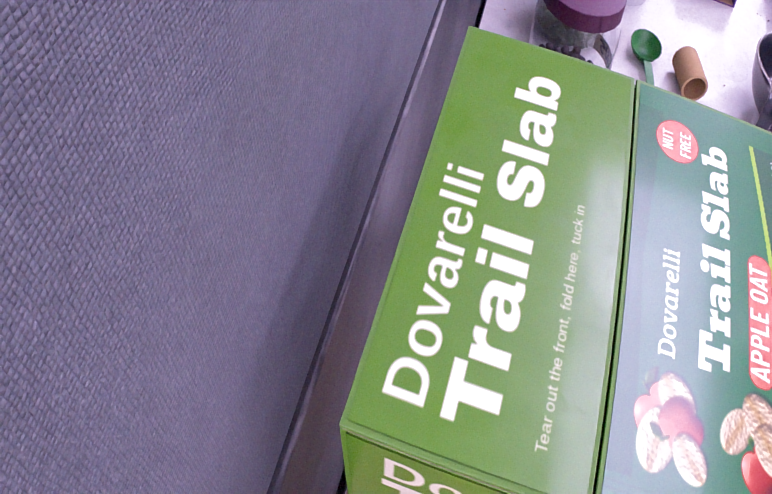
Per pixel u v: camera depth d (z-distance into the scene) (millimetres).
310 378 280
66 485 104
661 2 694
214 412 172
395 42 303
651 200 205
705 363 174
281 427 248
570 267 191
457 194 204
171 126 118
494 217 200
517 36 648
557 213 201
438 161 211
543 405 168
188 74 120
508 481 158
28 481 92
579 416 166
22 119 77
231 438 191
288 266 213
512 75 234
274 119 172
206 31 123
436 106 486
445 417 166
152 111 110
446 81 515
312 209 227
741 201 206
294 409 263
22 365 87
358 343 368
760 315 183
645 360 175
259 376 207
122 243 110
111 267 108
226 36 132
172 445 148
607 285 188
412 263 191
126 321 116
